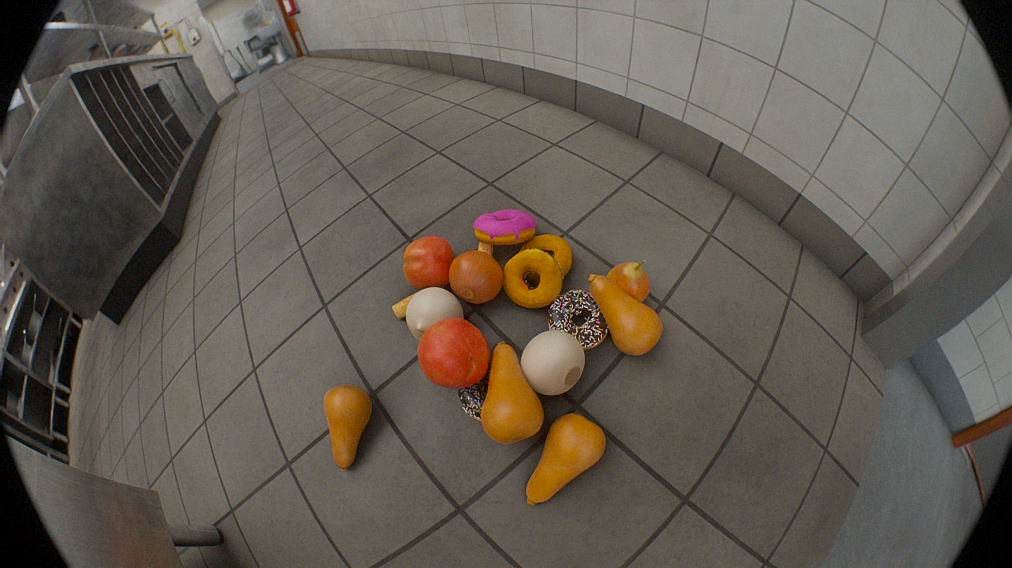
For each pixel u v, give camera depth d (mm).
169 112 803
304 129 957
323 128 913
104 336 497
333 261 524
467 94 875
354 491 301
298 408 368
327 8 1336
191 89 1174
